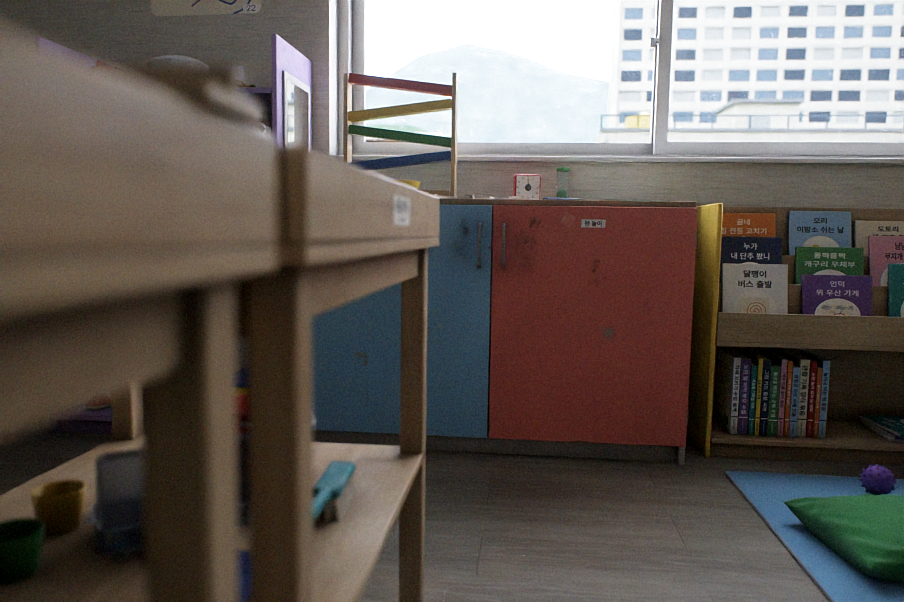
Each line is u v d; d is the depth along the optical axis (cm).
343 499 95.7
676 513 176.8
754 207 239.7
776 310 221.2
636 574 144.8
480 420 216.6
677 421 210.6
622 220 206.6
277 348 53.2
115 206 26.5
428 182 252.4
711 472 207.7
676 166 243.3
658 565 148.8
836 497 168.0
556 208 208.2
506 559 150.5
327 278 64.5
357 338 218.1
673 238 205.7
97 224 25.4
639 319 208.9
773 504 181.6
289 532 54.5
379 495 102.0
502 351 213.9
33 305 22.2
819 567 147.5
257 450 54.1
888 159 234.3
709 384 218.5
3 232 20.9
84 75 24.5
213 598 39.6
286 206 49.6
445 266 213.2
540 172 248.1
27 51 21.7
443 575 143.0
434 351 216.0
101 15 258.7
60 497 86.6
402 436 121.3
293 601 55.0
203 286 37.7
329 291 65.3
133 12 257.4
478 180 250.6
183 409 38.4
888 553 140.5
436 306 214.6
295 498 54.2
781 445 218.0
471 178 250.8
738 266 223.3
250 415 53.9
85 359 29.2
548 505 180.6
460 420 217.2
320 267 62.2
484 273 212.2
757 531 166.8
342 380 219.8
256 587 55.2
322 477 96.5
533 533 163.7
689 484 197.4
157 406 38.5
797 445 217.5
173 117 30.6
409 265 109.4
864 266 228.8
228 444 41.1
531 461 215.0
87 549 83.5
